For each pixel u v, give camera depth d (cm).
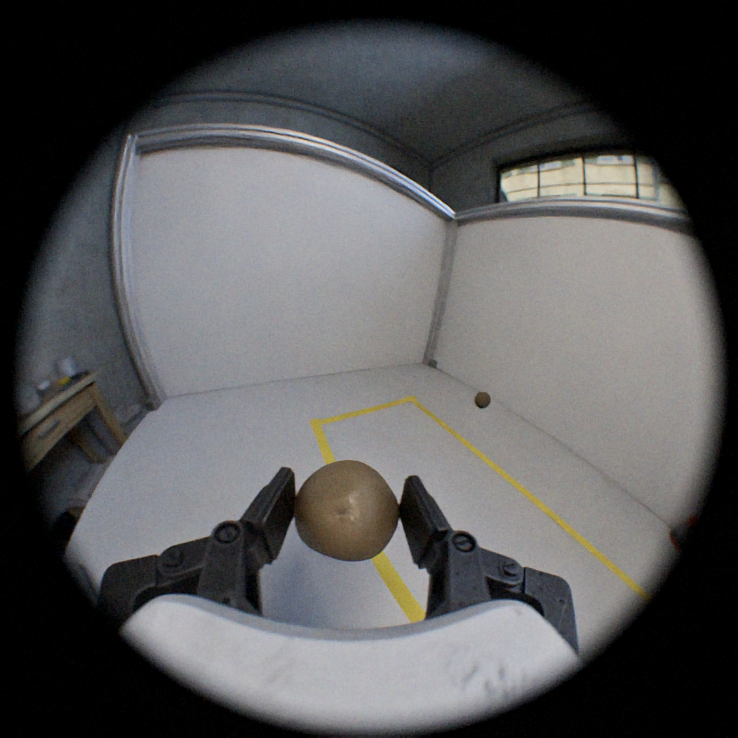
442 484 26.5
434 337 81.6
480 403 52.1
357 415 43.8
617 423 17.8
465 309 65.8
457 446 35.9
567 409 33.4
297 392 50.0
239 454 26.0
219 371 41.9
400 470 29.4
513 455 32.3
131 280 14.5
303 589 10.0
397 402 51.7
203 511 14.1
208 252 25.9
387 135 74.5
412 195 42.8
